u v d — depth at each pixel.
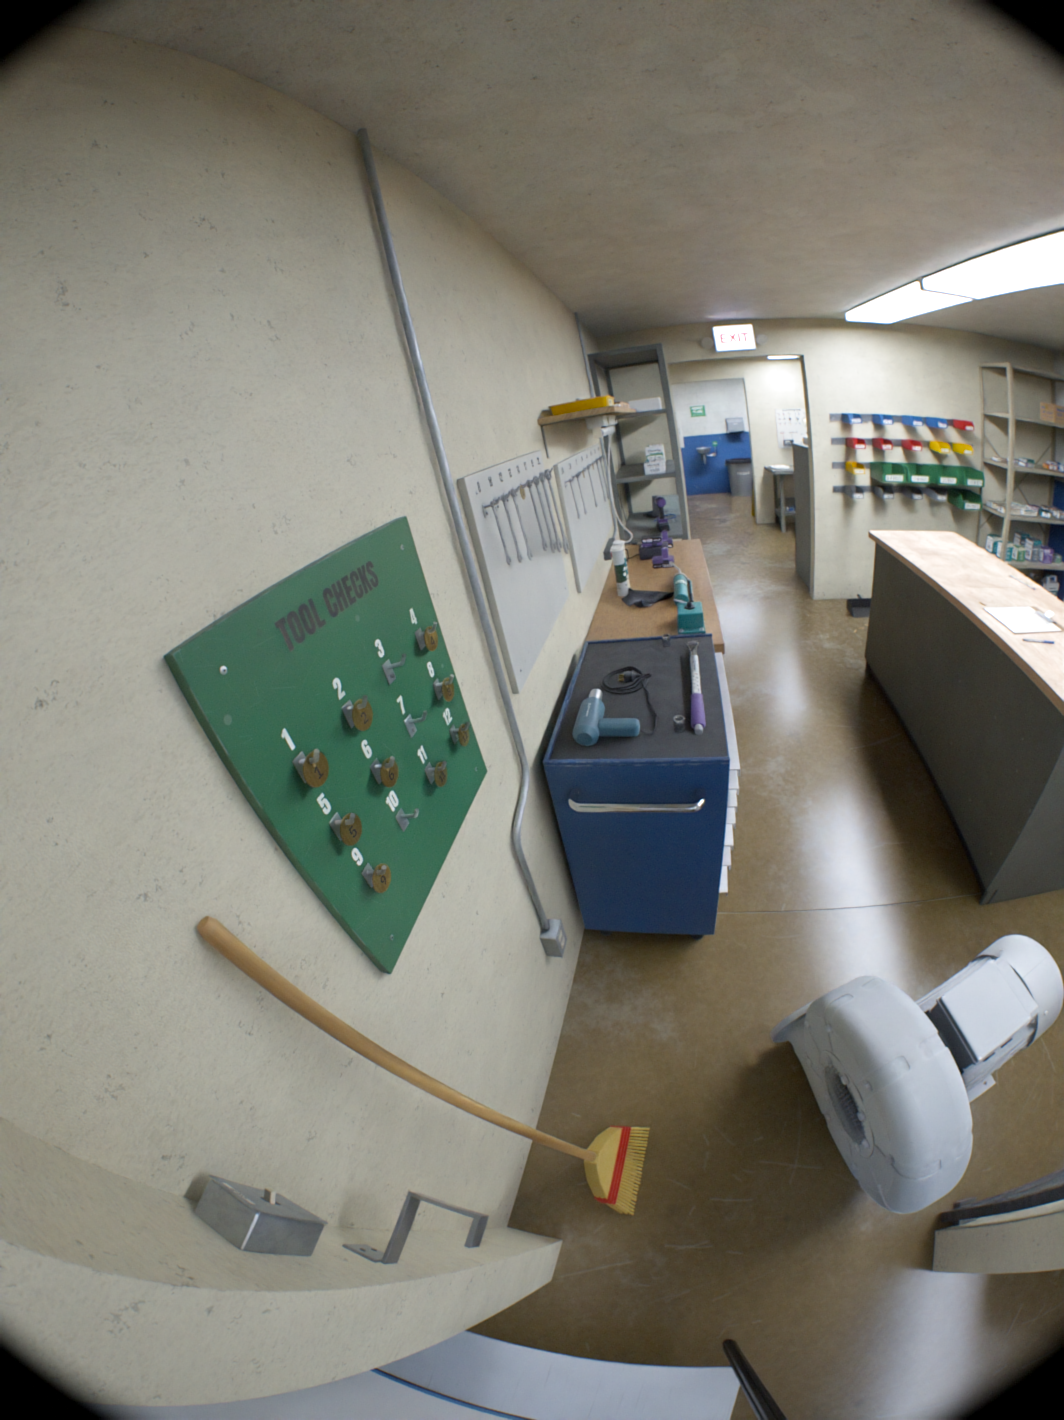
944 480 2.644
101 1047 0.215
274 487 0.450
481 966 0.890
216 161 0.239
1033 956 0.642
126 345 0.246
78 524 0.246
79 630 0.257
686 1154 0.967
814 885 1.647
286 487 0.467
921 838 1.635
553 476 1.583
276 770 0.436
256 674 0.417
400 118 0.417
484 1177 0.787
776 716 2.597
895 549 1.988
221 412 0.366
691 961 1.537
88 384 0.225
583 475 1.895
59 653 0.241
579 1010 1.474
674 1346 0.438
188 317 0.298
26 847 0.203
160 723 0.329
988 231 0.586
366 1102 0.503
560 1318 0.576
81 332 0.201
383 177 0.536
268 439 0.433
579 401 1.431
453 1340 0.448
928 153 0.354
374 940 0.558
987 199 0.419
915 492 2.947
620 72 0.341
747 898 1.695
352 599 0.560
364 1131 0.483
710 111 0.441
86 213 0.145
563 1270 0.715
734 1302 0.520
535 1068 1.161
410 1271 0.291
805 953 1.423
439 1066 0.694
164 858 0.319
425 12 0.165
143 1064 0.245
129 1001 0.254
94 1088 0.193
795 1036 1.042
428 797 0.716
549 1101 1.206
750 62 0.261
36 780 0.219
